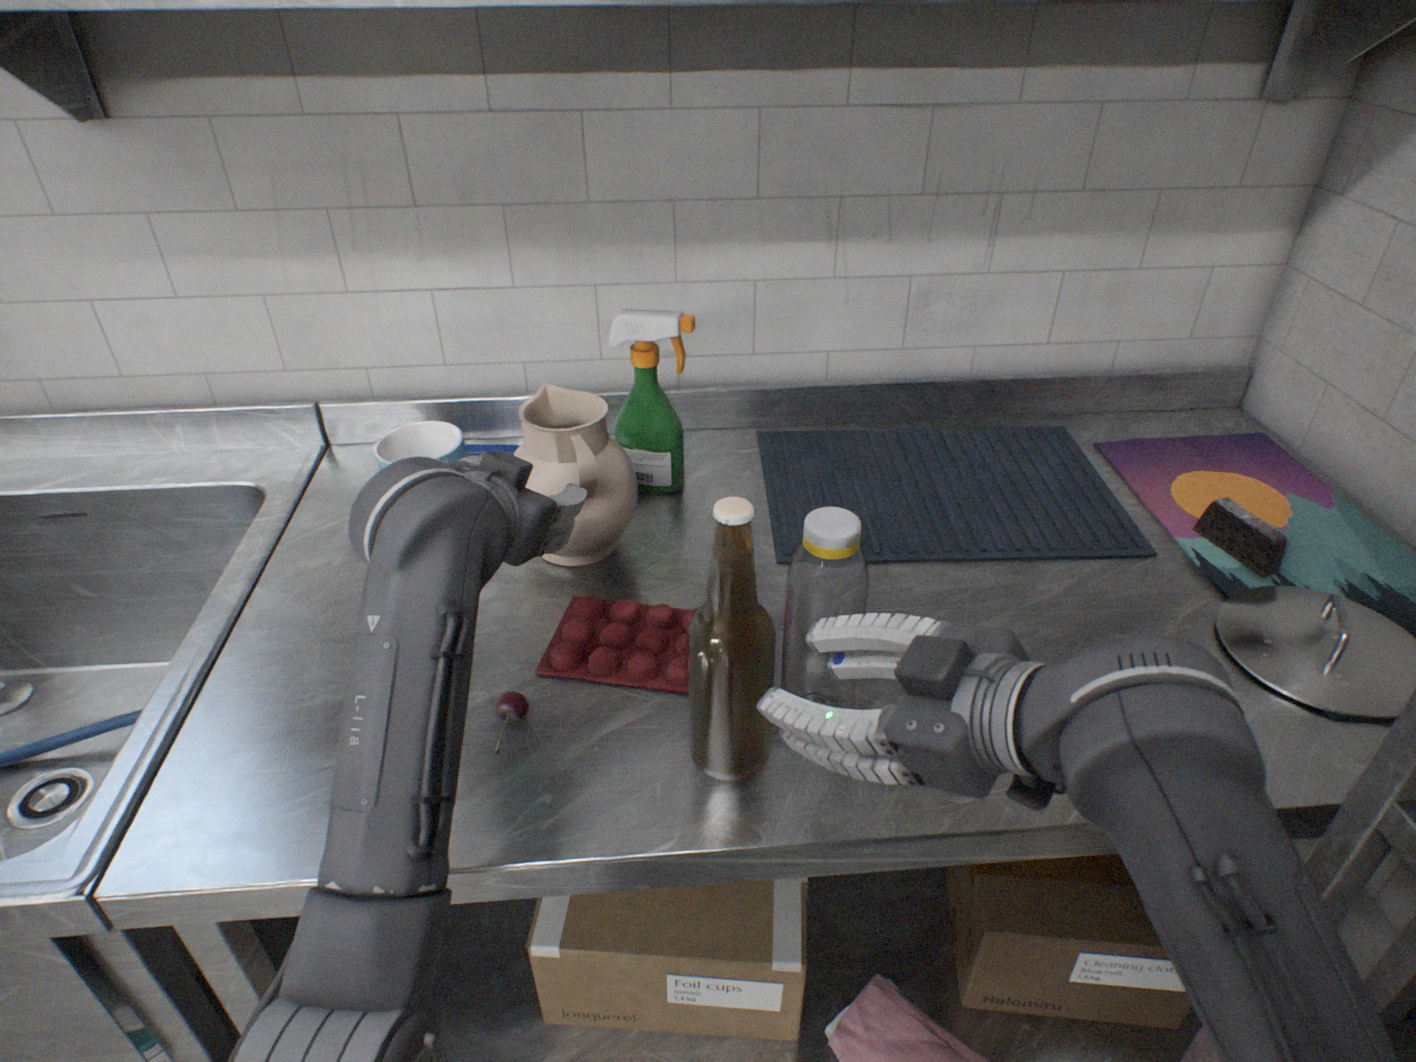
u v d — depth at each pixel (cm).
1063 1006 126.4
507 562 70.8
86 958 77.8
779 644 88.4
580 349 117.8
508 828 70.9
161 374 114.9
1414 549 101.5
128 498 113.0
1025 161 108.7
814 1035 126.5
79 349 112.2
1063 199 111.7
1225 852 42.2
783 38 98.8
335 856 55.0
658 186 106.7
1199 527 102.6
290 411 117.3
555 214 107.6
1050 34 100.8
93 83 95.7
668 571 98.0
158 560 118.2
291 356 115.0
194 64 95.5
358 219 106.0
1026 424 125.3
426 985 54.9
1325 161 111.6
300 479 113.3
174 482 113.0
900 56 100.8
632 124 102.5
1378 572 97.1
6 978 72.1
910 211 111.0
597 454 92.7
